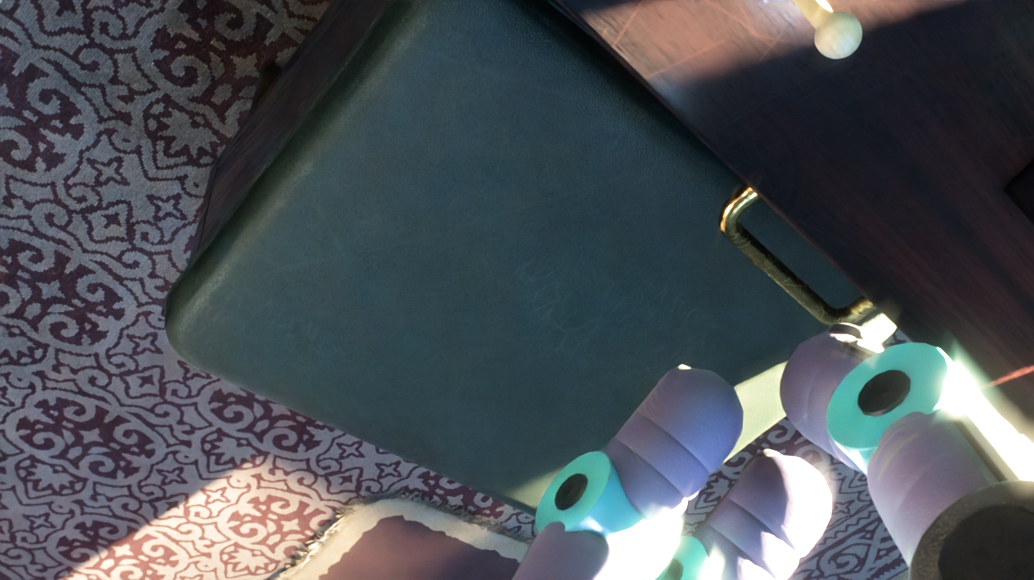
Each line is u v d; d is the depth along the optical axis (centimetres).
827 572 170.6
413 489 144.1
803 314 72.4
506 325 69.3
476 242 64.3
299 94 72.3
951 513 9.0
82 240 110.0
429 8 54.7
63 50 95.9
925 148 42.3
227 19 95.7
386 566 154.3
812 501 13.1
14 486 133.9
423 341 69.4
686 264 67.8
